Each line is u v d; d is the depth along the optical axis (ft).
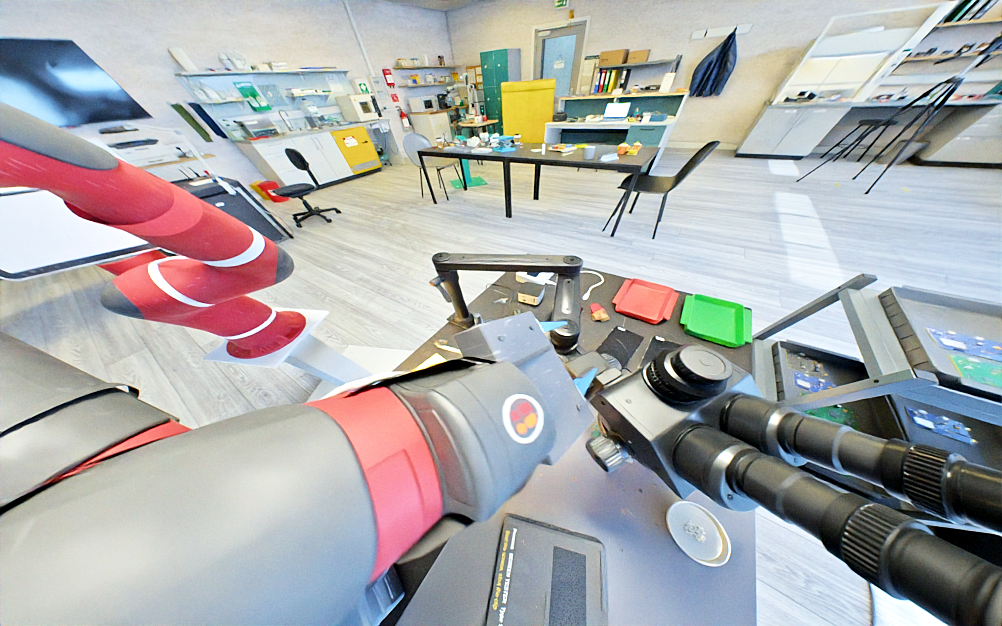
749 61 11.521
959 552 0.347
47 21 7.245
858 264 5.746
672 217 8.140
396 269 6.835
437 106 16.620
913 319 1.571
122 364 4.878
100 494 0.216
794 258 6.071
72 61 7.624
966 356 1.364
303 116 12.539
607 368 1.193
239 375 4.504
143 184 0.891
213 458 0.253
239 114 10.925
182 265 1.517
